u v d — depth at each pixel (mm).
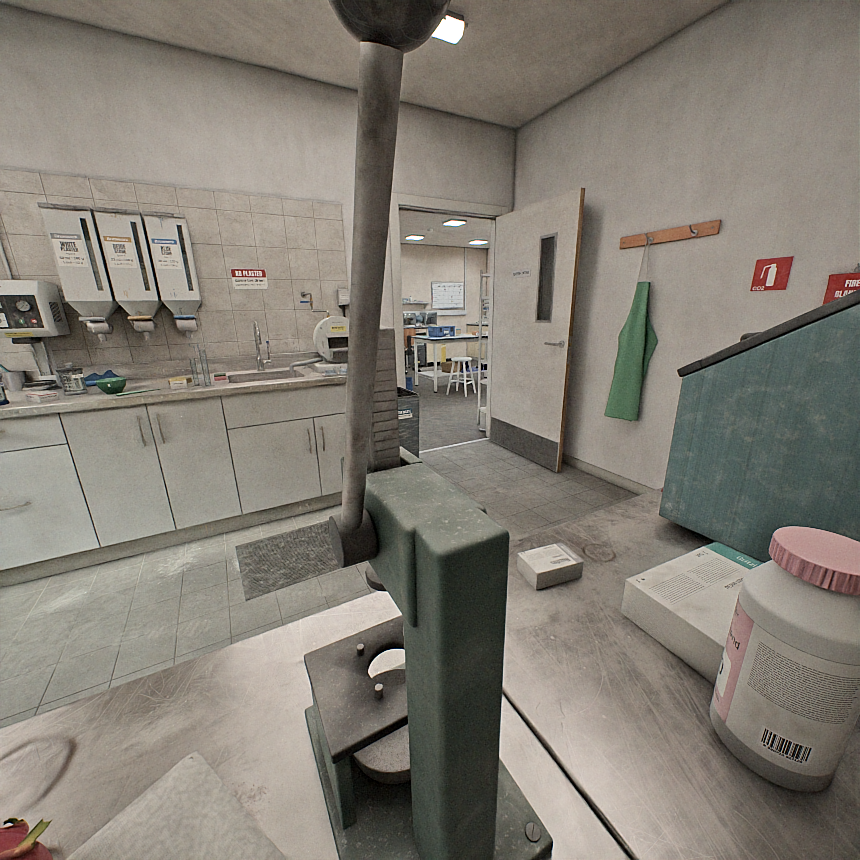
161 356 2480
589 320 2919
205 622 1703
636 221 2492
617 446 2878
